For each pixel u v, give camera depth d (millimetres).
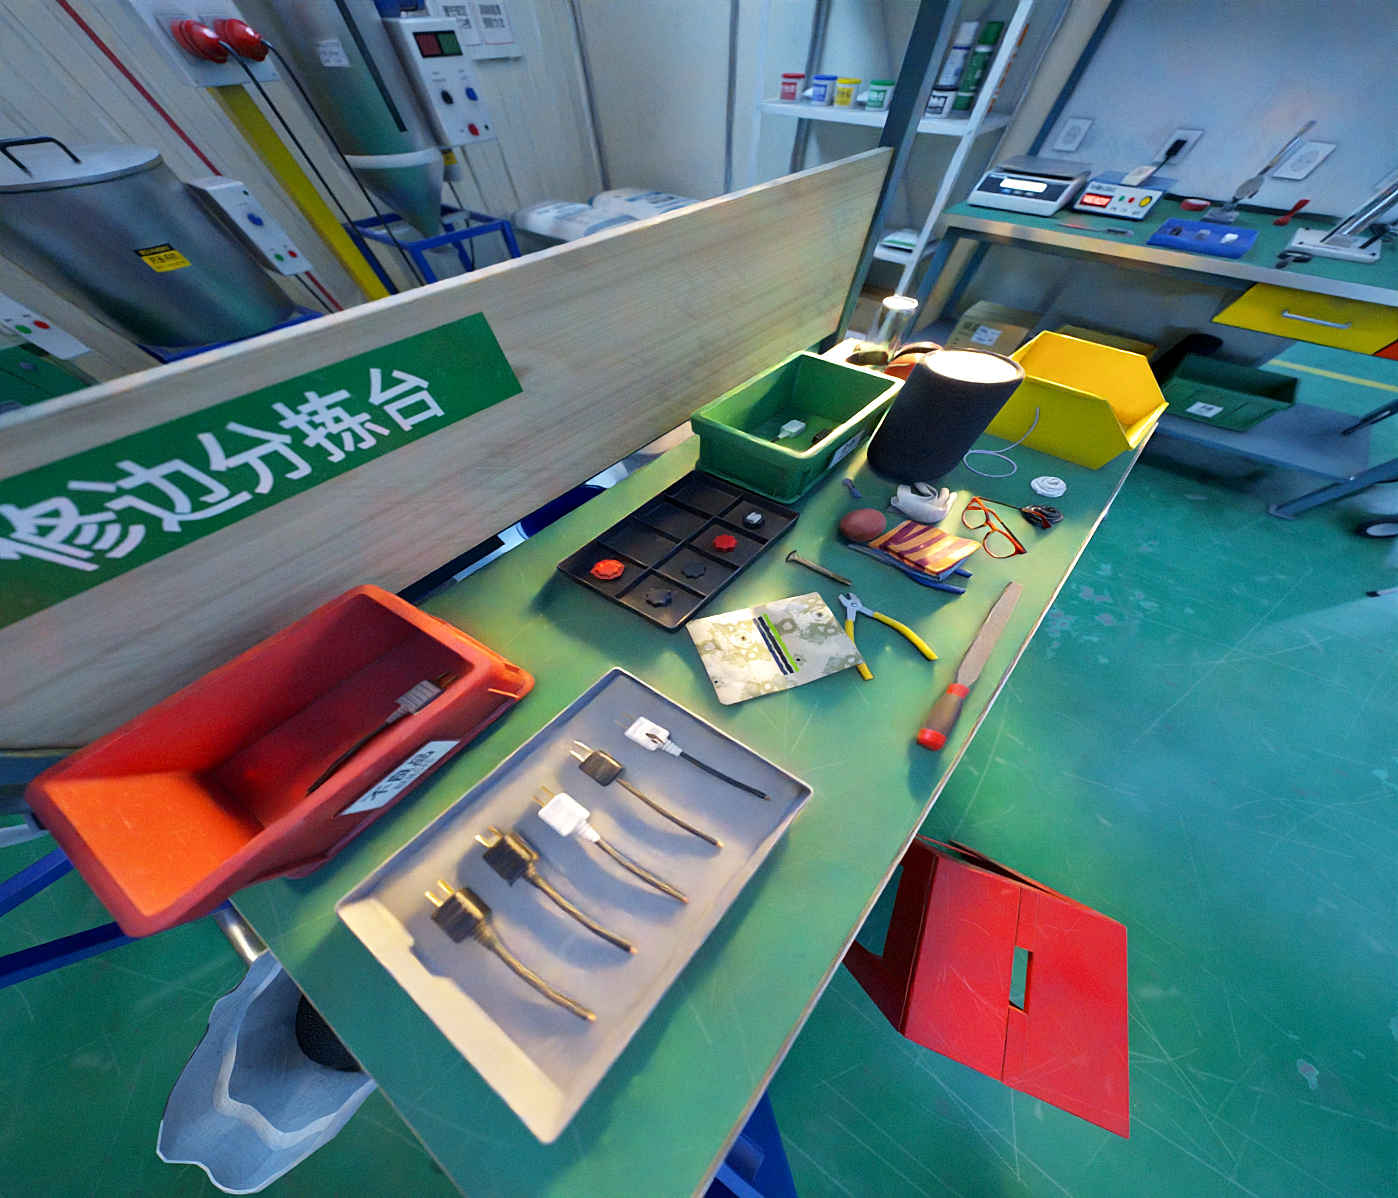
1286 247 1214
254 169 1602
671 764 408
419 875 356
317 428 326
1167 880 963
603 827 377
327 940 335
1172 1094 778
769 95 1814
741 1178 432
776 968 327
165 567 317
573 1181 269
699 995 318
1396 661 1278
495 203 2215
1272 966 880
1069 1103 493
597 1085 292
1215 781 1083
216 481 303
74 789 306
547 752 413
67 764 303
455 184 2049
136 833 301
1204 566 1481
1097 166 1491
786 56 1691
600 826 378
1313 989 861
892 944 627
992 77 1270
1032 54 1391
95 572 290
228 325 1369
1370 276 1108
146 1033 813
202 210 1248
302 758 403
